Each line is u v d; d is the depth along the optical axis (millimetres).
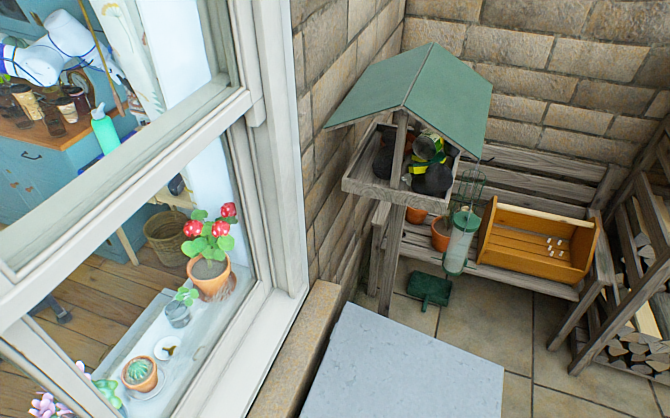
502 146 1994
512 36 1669
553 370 1994
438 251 2001
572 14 1546
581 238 1866
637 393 1919
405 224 2145
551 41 1631
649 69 1577
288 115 906
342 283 1851
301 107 911
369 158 1239
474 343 2104
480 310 2256
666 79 1582
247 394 1058
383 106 915
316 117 1019
